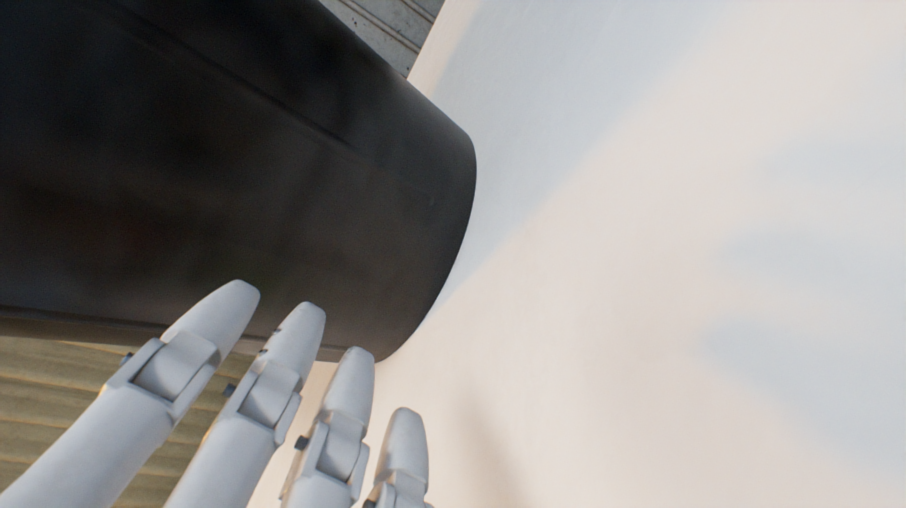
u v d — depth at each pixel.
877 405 0.085
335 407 0.102
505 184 0.239
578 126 0.202
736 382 0.107
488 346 0.197
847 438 0.087
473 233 0.248
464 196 0.258
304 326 0.116
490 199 0.247
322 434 0.093
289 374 0.101
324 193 0.201
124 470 0.067
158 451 0.735
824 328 0.096
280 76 0.188
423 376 0.235
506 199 0.232
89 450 0.065
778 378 0.100
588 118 0.198
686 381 0.117
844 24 0.118
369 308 0.237
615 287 0.149
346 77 0.215
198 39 0.167
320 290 0.217
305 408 0.387
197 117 0.166
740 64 0.141
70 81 0.143
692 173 0.140
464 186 0.260
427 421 0.216
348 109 0.210
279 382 0.098
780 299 0.106
